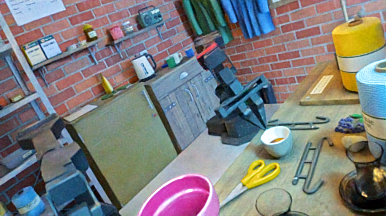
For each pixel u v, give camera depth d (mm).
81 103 2240
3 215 1626
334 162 569
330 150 608
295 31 2380
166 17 2915
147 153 2186
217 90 714
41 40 1937
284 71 2637
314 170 571
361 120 646
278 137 678
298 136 706
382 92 435
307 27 2298
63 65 2159
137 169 2116
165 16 2906
